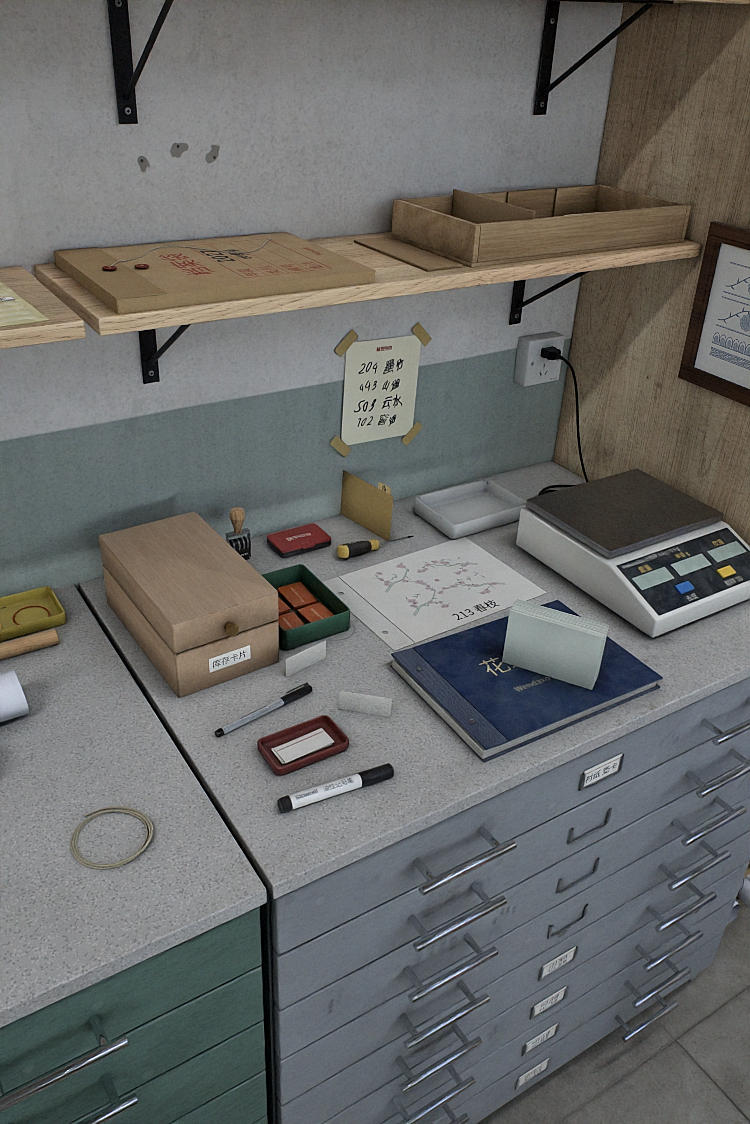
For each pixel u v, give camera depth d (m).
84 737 1.124
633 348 1.625
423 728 1.162
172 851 0.979
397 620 1.362
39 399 1.260
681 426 1.577
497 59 1.396
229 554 1.282
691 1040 1.768
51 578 1.396
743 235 1.363
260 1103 1.140
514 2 1.367
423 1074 1.260
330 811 1.036
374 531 1.584
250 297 1.077
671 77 1.425
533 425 1.807
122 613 1.314
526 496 1.730
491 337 1.644
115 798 1.040
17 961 0.861
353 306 1.460
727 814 1.423
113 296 1.000
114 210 1.199
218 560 1.267
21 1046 0.859
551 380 1.727
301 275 1.114
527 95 1.453
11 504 1.308
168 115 1.181
